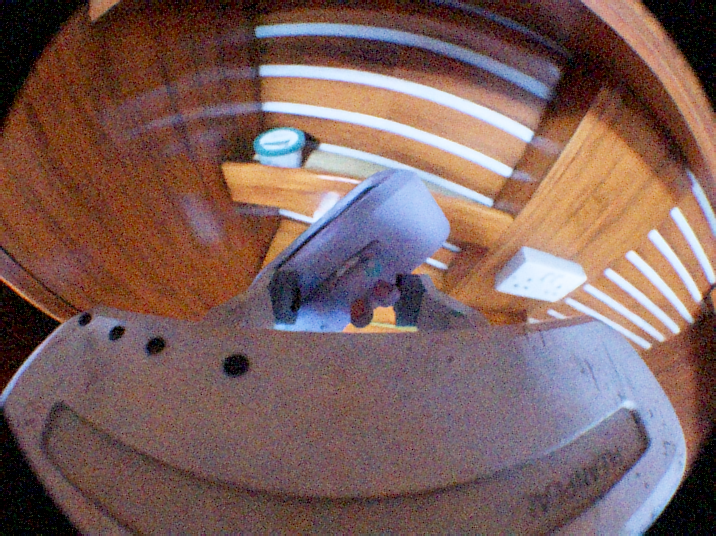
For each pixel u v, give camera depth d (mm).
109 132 90
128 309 149
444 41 177
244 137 294
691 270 155
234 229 339
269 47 223
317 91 276
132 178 130
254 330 54
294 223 541
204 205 249
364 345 51
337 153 356
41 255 55
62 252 74
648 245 211
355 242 111
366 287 87
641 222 185
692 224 119
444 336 55
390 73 232
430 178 348
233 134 264
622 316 352
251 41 205
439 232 119
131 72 81
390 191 108
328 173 261
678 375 209
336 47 216
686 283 177
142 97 106
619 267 279
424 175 348
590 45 60
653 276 240
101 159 92
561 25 62
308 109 309
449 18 151
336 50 219
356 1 158
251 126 302
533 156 222
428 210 115
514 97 196
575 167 175
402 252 117
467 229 293
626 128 110
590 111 121
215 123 219
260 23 190
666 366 270
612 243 238
